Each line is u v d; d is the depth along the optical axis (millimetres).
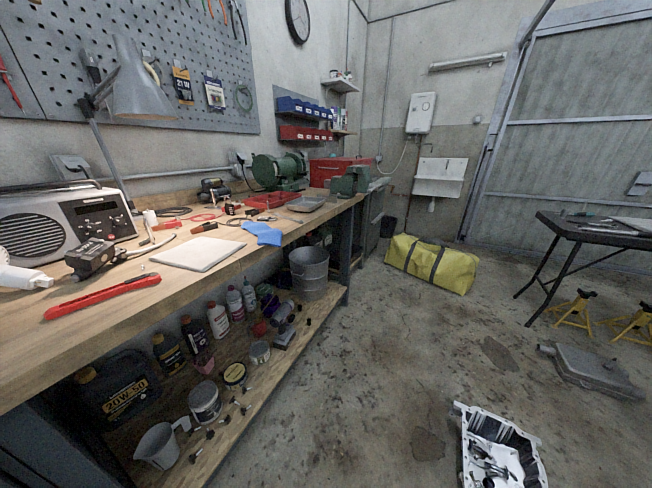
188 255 540
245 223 754
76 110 684
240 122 1214
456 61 2084
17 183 625
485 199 2470
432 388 1114
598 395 1081
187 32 902
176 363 969
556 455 871
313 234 1928
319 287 1421
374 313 1617
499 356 1283
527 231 2389
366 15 2295
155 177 922
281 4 1305
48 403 780
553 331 1456
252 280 1601
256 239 649
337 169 1407
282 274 1717
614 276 2070
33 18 585
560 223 1262
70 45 648
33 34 590
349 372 1194
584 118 1873
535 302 1727
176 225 747
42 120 640
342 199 1143
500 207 2422
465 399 1065
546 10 1390
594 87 1801
